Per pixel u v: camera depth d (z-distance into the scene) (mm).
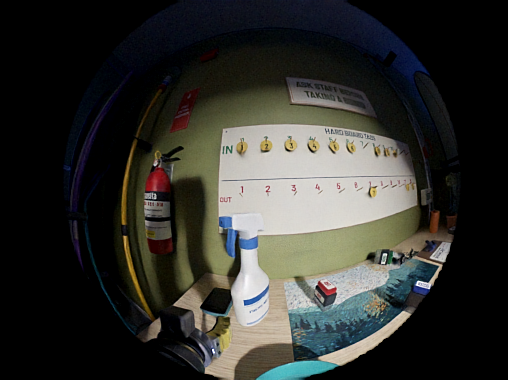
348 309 124
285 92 445
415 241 211
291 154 382
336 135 382
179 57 691
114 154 522
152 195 302
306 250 343
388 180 337
